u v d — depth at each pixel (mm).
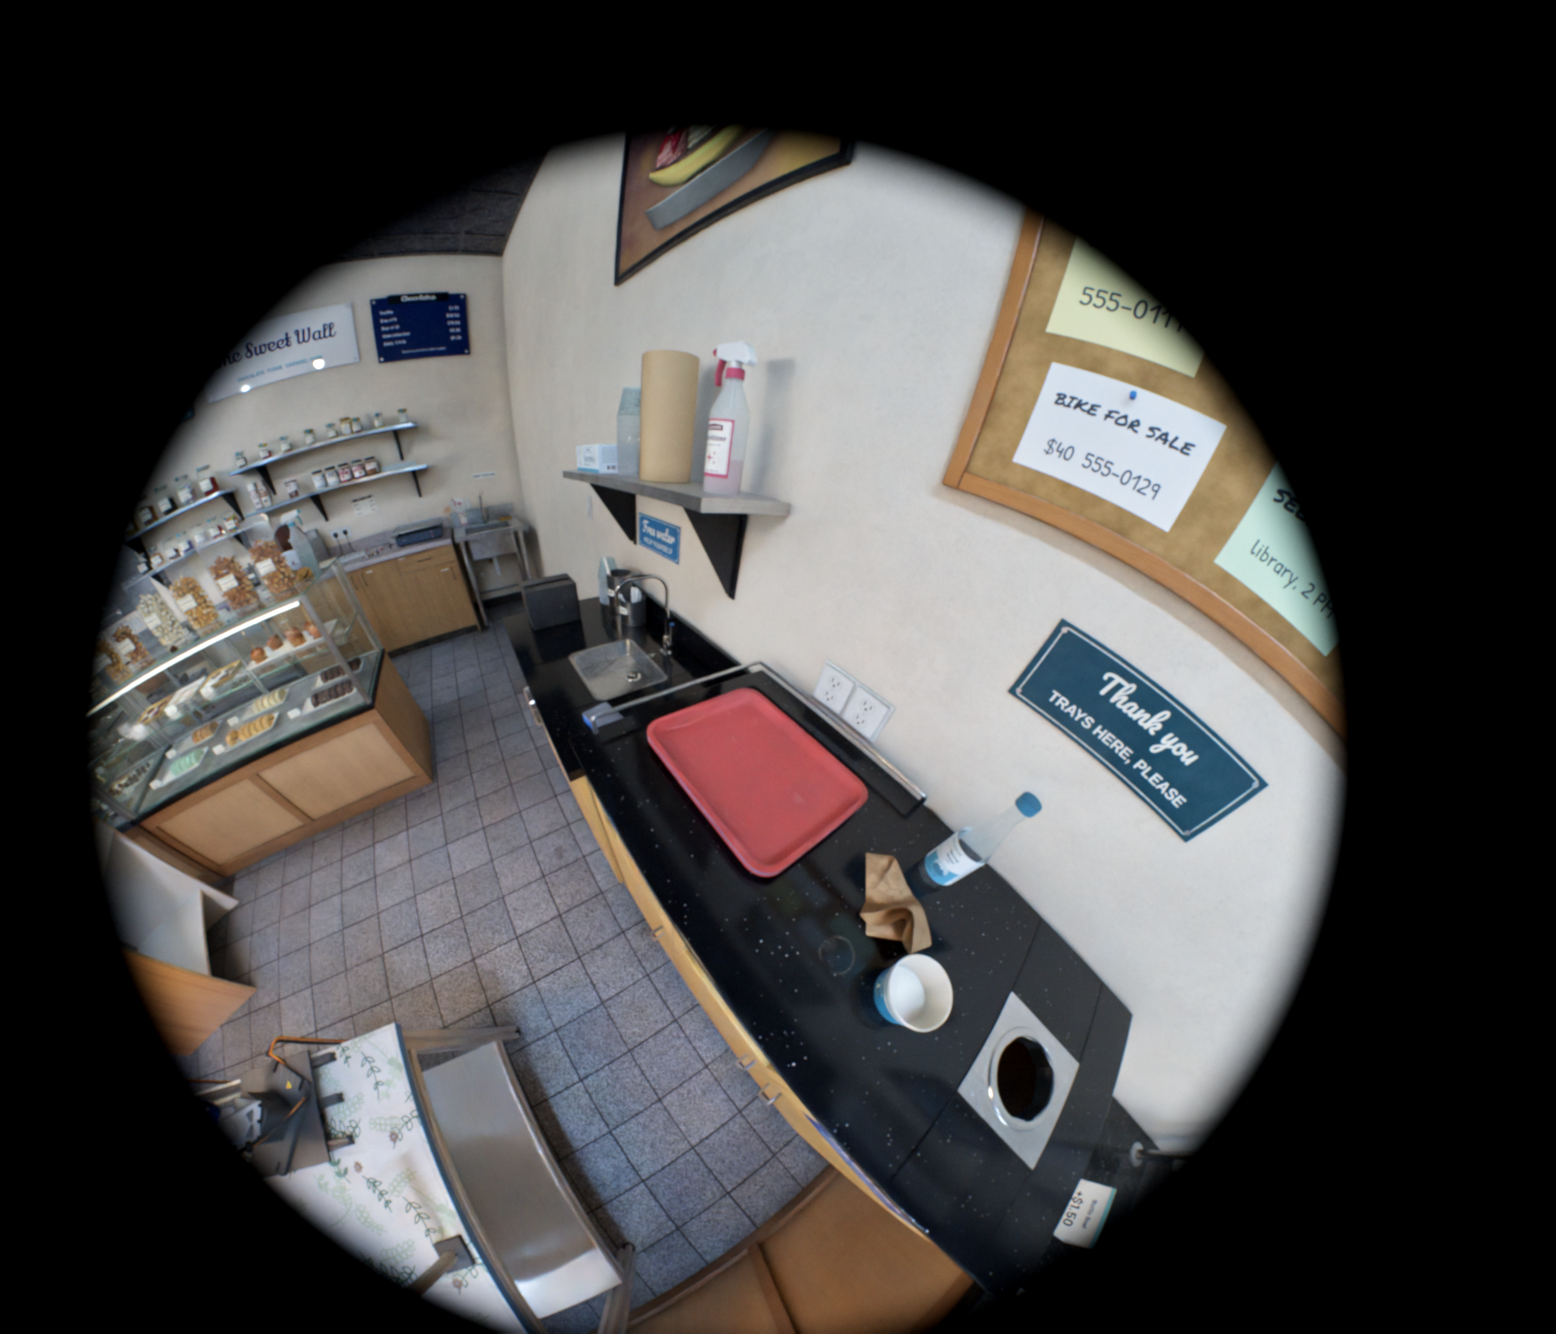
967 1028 324
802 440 486
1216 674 179
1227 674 169
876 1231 382
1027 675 373
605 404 911
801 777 586
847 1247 373
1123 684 273
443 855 1321
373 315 869
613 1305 255
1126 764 292
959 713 483
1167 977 257
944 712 505
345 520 1722
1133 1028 300
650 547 1064
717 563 734
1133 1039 298
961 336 228
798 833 505
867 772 635
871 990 363
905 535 437
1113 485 198
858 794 556
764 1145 759
